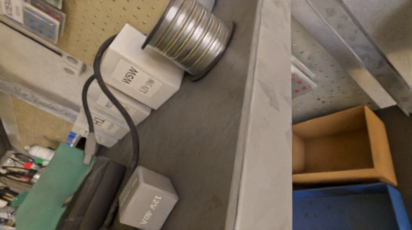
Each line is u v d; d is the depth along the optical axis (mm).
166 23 176
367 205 491
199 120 163
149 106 318
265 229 102
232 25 199
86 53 643
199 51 191
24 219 377
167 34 181
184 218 117
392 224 443
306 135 682
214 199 104
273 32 181
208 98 170
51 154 1264
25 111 1139
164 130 221
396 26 468
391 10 445
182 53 193
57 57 827
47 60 858
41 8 506
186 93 221
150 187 123
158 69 245
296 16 497
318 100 589
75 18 541
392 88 469
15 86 945
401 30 473
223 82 161
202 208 108
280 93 153
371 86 612
